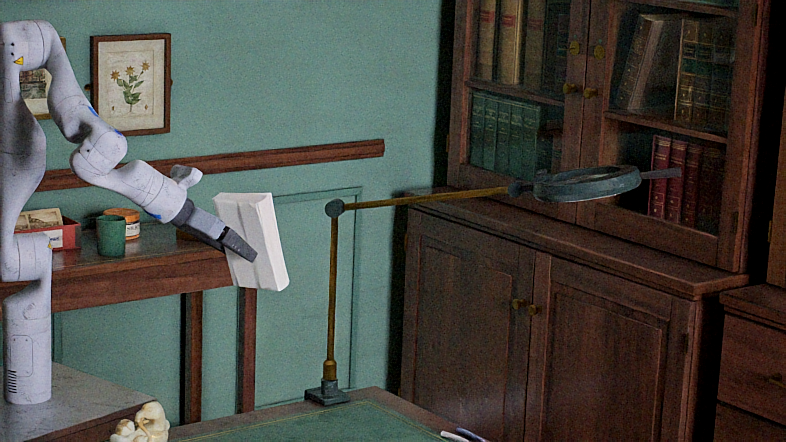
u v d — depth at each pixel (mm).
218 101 4290
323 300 4643
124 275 3846
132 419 3148
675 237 3975
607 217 4160
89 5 4005
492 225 4311
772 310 3566
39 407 3111
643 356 3916
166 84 4160
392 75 4622
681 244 3961
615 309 3983
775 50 3760
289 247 4531
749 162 3790
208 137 4294
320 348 4674
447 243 4489
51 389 3213
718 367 3879
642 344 3914
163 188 2822
